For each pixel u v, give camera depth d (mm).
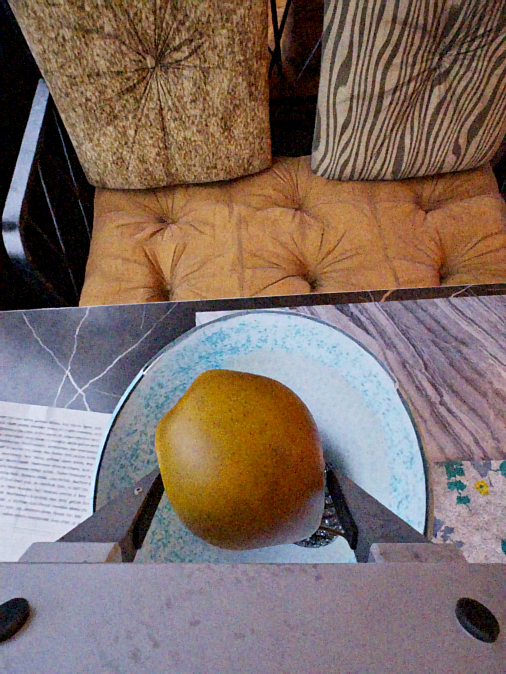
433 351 360
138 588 53
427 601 52
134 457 212
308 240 731
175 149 669
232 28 541
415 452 188
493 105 648
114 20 515
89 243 1297
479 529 291
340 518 102
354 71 603
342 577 56
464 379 349
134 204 766
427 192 814
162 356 205
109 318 374
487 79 612
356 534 90
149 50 561
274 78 960
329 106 660
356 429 230
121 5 504
